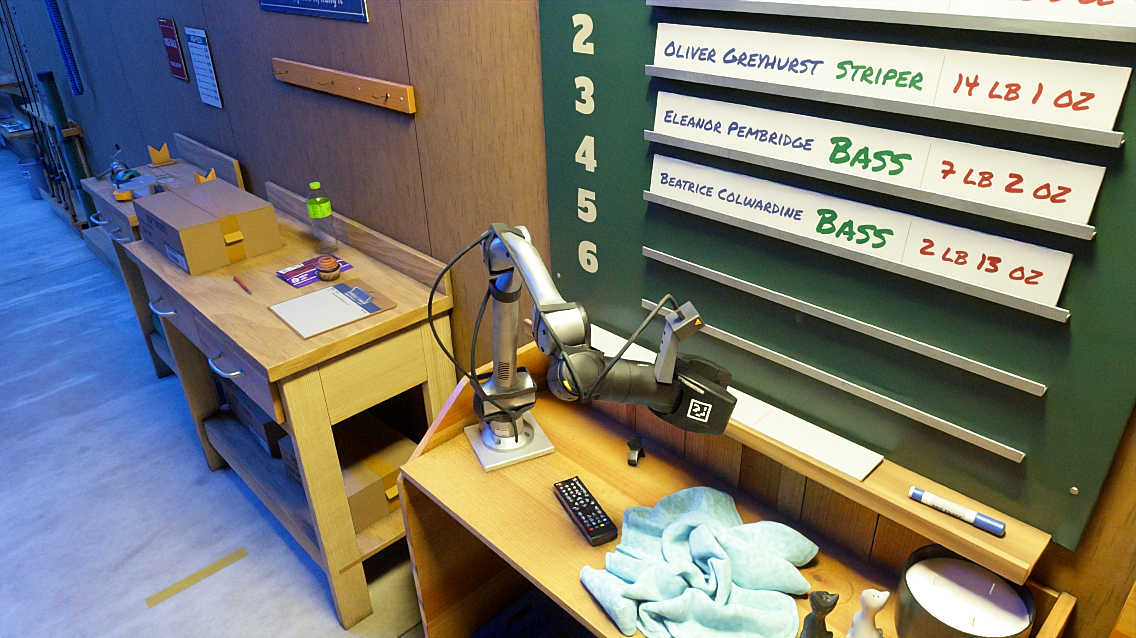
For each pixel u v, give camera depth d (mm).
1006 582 1016
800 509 1291
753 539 1202
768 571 1141
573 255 1490
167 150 3002
